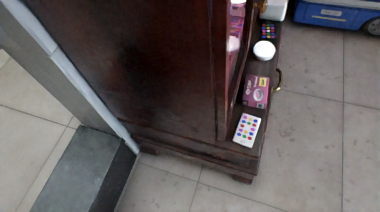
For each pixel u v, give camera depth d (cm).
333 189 81.0
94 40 42.4
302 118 95.6
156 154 93.8
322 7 105.5
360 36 112.4
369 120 91.4
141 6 31.8
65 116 88.5
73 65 54.3
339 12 104.5
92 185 73.5
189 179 89.6
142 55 41.2
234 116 68.0
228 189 85.8
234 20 83.0
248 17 61.5
